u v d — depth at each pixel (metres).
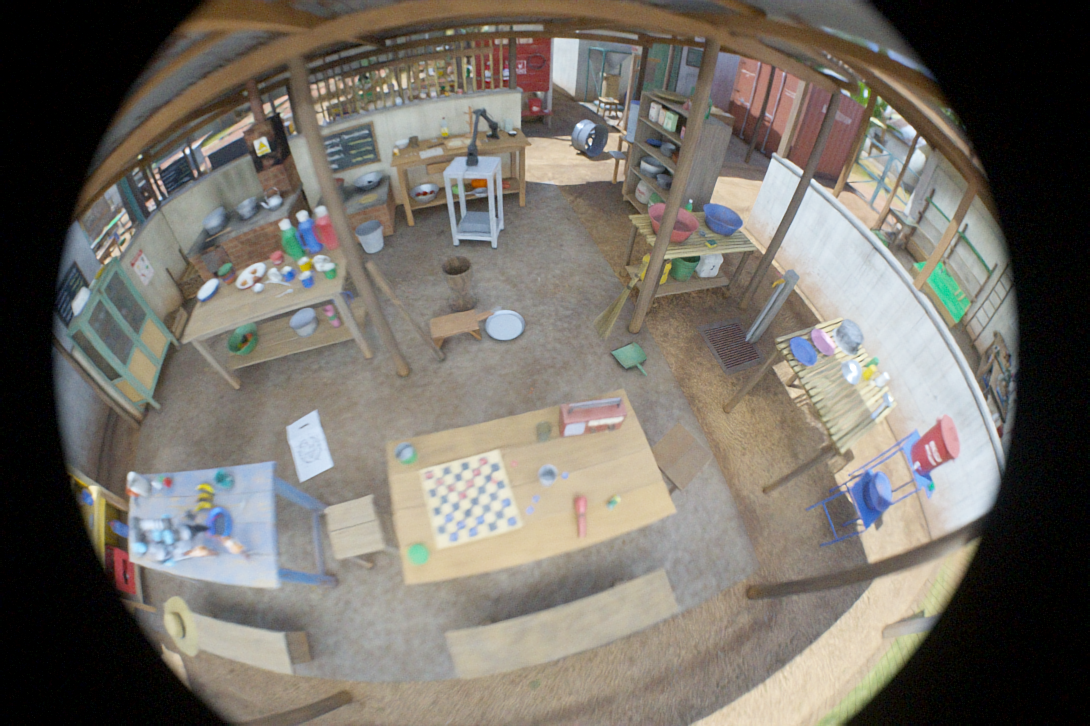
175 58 0.368
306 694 1.099
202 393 2.382
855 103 4.389
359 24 0.804
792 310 3.185
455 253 3.487
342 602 1.590
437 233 3.705
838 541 1.744
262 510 1.252
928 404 1.770
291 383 2.522
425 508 1.362
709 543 1.888
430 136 3.527
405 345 2.784
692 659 1.420
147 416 2.122
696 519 1.994
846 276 2.684
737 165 5.598
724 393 2.573
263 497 1.292
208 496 1.203
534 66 5.049
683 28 1.065
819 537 1.799
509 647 1.228
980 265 2.625
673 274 3.106
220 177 2.738
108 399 1.554
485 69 4.801
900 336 2.097
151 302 2.449
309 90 0.956
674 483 1.724
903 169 3.447
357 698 1.183
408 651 1.458
